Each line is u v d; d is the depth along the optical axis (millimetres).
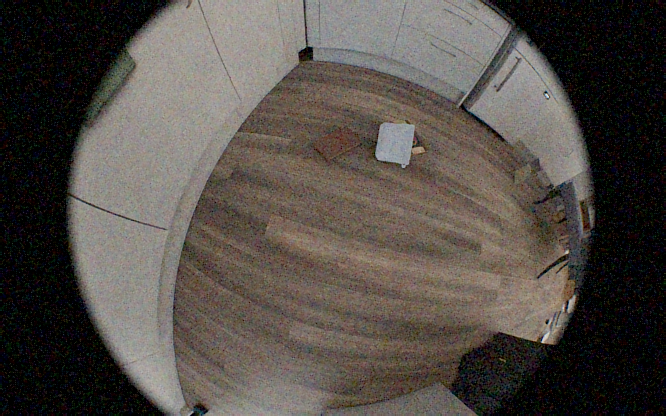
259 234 518
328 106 694
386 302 462
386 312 451
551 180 519
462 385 230
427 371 355
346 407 307
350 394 337
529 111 324
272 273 484
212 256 488
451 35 321
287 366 380
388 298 466
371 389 344
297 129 645
